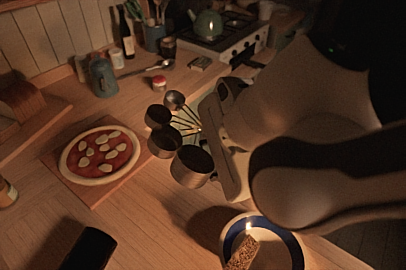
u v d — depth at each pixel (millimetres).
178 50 1402
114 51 1208
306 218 209
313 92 255
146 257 593
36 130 890
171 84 1145
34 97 913
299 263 527
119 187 737
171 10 1514
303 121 276
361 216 184
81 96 1077
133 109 1010
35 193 721
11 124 858
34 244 614
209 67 1260
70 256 511
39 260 587
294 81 259
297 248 547
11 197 676
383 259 1431
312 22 2122
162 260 588
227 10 1768
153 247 610
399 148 154
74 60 1195
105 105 1030
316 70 242
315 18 2144
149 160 806
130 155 802
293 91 265
